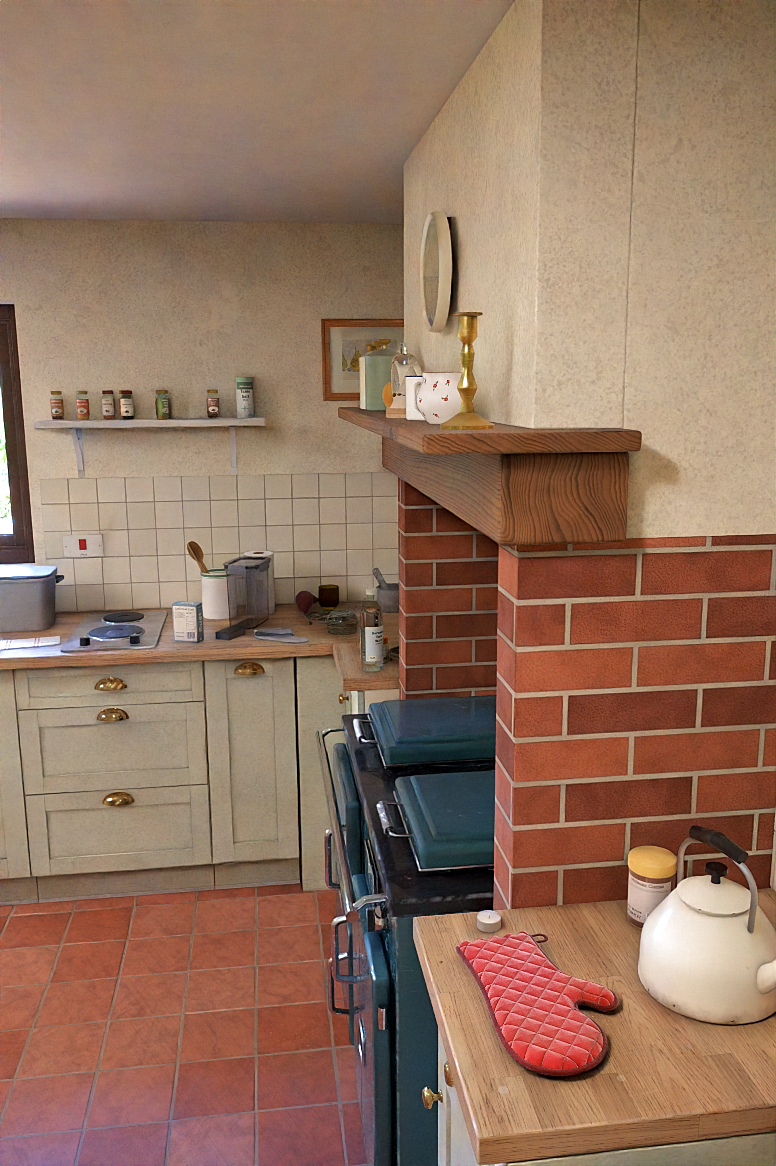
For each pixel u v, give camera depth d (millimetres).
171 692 3233
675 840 1627
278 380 3653
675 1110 1160
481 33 1630
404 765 2312
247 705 3286
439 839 1837
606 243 1419
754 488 1524
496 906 1716
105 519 3657
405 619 2710
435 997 1384
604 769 1583
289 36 1638
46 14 1533
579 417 1464
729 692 1587
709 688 1581
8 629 3411
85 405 3526
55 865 3294
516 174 1501
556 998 1327
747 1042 1278
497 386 1664
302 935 3169
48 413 3563
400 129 2250
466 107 1826
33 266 3460
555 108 1373
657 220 1423
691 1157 1167
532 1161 1138
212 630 3416
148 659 3159
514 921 1567
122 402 3485
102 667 3185
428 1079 1824
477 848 1822
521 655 1525
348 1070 2548
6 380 3681
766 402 1500
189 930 3202
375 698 2878
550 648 1529
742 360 1482
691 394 1481
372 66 1797
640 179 1408
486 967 1399
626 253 1426
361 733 2422
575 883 1616
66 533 3647
